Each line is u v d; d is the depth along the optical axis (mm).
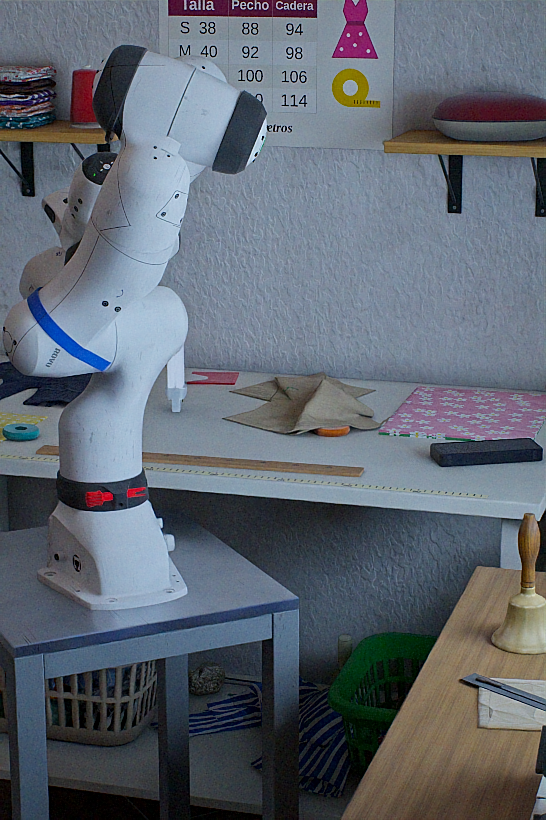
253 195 3122
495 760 1806
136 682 3060
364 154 3048
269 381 3112
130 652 2222
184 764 2746
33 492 3394
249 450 2696
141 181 2105
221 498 3284
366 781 1762
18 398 3008
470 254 3038
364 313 3118
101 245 2172
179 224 2172
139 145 2129
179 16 3079
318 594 3276
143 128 2131
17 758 2188
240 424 2842
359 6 2986
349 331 3134
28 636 2180
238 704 3163
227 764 2963
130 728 3017
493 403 2940
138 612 2257
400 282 3085
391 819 1685
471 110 2800
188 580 2370
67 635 2183
